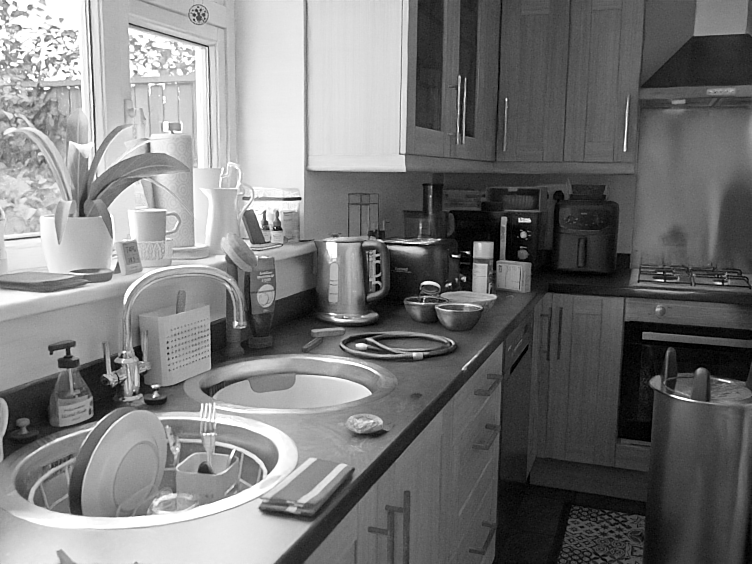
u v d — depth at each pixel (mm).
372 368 1672
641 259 3477
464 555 1900
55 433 1237
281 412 1357
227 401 1621
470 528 1951
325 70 2193
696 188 3353
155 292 1600
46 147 1450
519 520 2911
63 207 1469
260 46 2238
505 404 2309
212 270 1486
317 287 2212
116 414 1151
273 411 1363
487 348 1913
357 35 2144
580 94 3176
